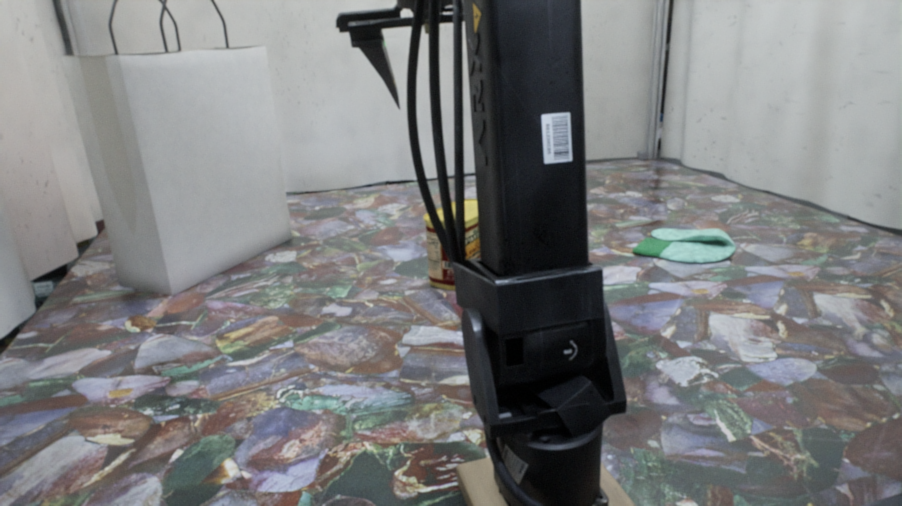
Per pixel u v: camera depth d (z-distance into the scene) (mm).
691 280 712
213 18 1030
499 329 317
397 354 573
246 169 805
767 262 755
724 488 396
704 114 1201
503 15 293
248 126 801
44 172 802
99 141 684
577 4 302
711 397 491
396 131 1200
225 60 752
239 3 1041
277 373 549
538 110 306
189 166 722
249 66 790
